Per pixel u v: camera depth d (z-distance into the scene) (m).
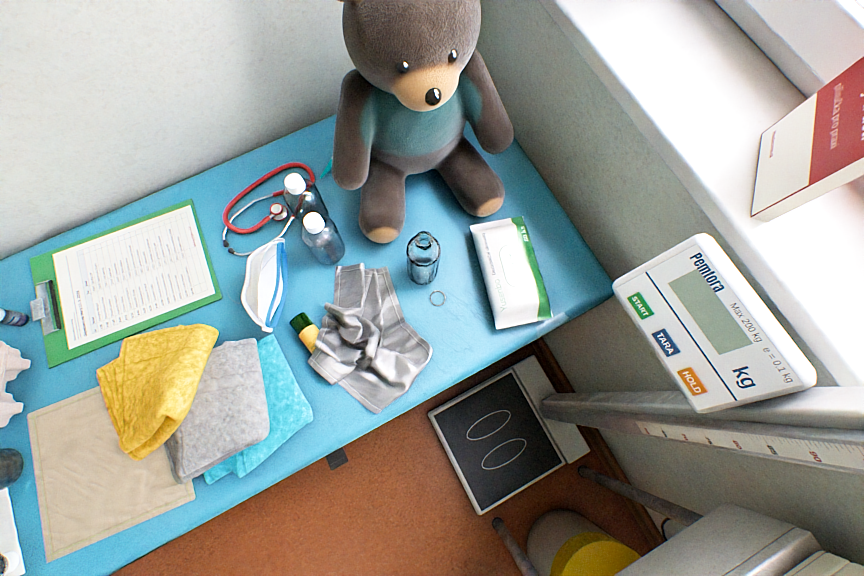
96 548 0.621
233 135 0.812
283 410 0.645
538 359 1.371
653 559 0.666
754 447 0.467
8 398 0.667
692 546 0.647
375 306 0.718
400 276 0.742
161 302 0.725
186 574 1.198
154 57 0.608
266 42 0.673
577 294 0.732
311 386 0.688
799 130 0.441
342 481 1.267
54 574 0.612
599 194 0.737
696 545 0.645
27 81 0.555
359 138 0.611
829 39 0.456
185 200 0.781
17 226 0.754
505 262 0.694
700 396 0.492
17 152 0.634
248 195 0.787
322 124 0.832
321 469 1.277
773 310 0.522
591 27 0.553
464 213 0.776
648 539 1.218
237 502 0.650
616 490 1.032
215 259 0.751
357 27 0.467
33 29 0.508
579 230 0.850
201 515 0.636
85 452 0.658
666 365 0.515
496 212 0.777
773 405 0.446
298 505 1.248
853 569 0.489
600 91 0.622
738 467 0.728
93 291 0.731
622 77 0.531
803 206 0.478
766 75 0.531
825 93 0.422
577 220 0.840
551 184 0.869
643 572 0.649
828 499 0.579
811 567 0.521
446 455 1.288
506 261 0.695
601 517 1.238
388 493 1.257
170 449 0.648
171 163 0.799
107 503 0.637
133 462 0.654
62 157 0.677
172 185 0.799
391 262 0.749
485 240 0.710
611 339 0.935
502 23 0.769
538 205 0.781
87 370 0.695
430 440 1.300
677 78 0.530
